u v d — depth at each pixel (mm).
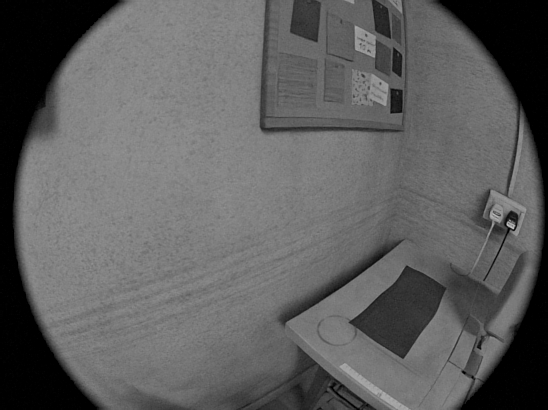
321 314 486
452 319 428
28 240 174
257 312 529
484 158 496
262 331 576
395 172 707
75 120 184
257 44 290
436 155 636
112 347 311
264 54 298
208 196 348
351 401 845
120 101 215
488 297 464
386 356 373
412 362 348
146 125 251
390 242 867
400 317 461
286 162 416
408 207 772
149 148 265
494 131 439
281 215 457
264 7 263
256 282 486
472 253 588
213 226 373
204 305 421
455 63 460
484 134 472
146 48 203
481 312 422
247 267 453
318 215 528
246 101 324
